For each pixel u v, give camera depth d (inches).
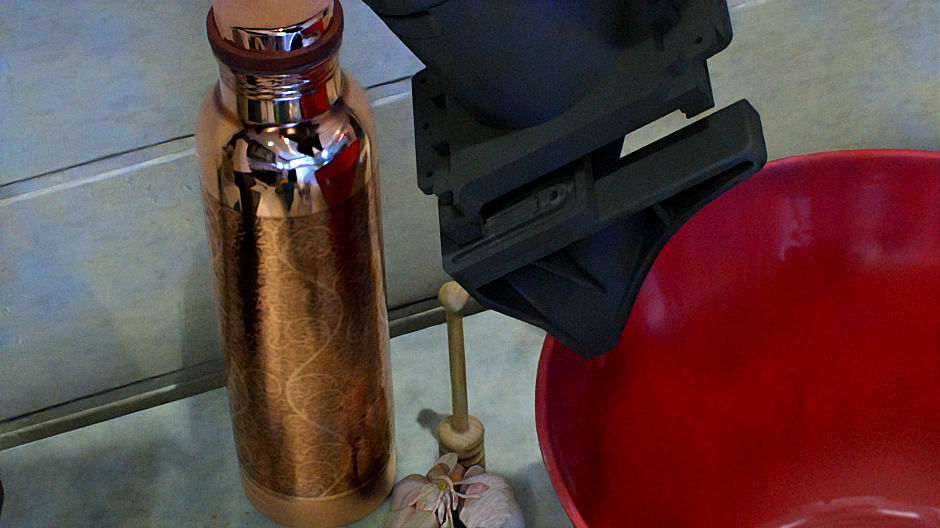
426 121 28.05
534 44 25.65
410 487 38.82
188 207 40.13
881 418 39.36
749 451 39.05
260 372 37.06
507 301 28.00
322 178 34.35
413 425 41.40
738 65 42.91
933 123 45.97
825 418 39.34
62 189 38.84
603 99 26.13
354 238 35.51
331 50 33.64
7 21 36.28
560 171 27.03
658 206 26.76
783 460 39.30
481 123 27.10
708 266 37.60
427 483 38.86
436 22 25.26
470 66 25.81
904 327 38.83
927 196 37.74
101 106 38.05
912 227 38.05
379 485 39.52
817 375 39.06
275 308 35.94
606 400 36.49
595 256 28.04
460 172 26.84
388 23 25.75
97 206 39.35
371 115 35.08
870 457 39.47
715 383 38.43
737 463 38.97
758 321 38.47
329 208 34.77
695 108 25.96
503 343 42.86
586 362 35.77
